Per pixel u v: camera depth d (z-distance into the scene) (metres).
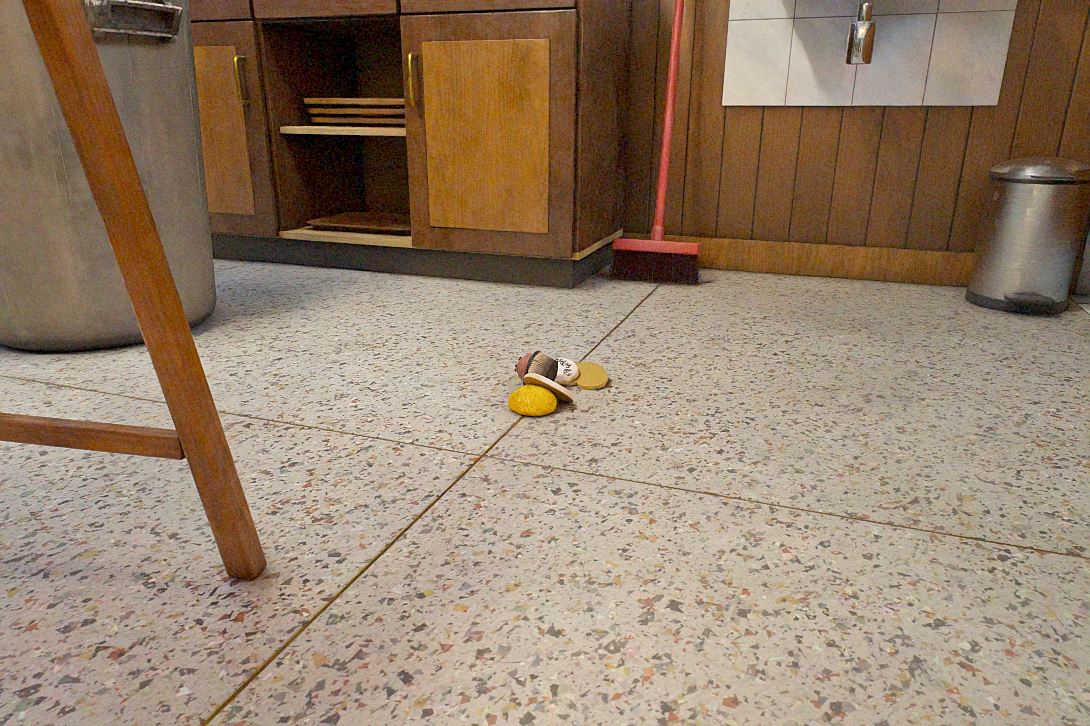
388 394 1.244
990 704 0.604
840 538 0.834
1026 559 0.799
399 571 0.770
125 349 1.466
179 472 0.976
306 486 0.942
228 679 0.625
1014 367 1.393
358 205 2.508
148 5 1.291
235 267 2.216
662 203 2.005
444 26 1.815
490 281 2.055
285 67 2.108
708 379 1.322
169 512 0.880
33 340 1.408
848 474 0.981
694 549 0.811
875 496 0.926
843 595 0.737
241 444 1.058
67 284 1.379
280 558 0.792
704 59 2.079
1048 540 0.834
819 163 2.058
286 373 1.339
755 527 0.855
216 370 1.353
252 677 0.628
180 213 1.485
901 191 2.011
